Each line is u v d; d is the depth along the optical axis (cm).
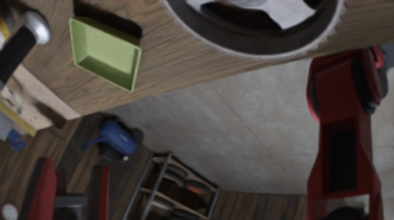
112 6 21.1
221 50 17.3
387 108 124.4
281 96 157.3
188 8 16.9
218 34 17.6
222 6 17.8
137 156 315.9
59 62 33.6
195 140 257.5
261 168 262.9
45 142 228.3
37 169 10.0
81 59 28.2
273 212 303.9
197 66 24.7
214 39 17.2
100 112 284.7
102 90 36.1
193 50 22.9
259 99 168.0
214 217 357.6
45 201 9.5
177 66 25.7
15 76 47.2
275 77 145.3
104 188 10.5
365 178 36.4
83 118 267.0
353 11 13.5
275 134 197.3
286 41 16.1
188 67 25.2
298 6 13.8
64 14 23.9
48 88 45.3
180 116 225.7
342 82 47.7
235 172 297.5
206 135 239.6
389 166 173.7
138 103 232.8
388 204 244.6
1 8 23.9
